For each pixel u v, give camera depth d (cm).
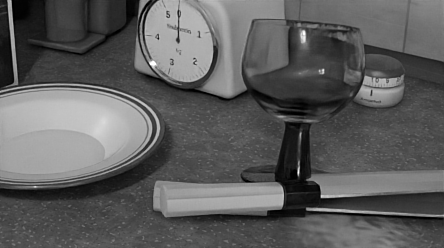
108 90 86.0
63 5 110.3
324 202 71.6
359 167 80.1
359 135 86.6
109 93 85.5
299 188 67.5
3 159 77.1
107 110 83.1
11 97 84.2
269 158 81.1
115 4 109.9
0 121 81.5
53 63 102.3
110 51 106.7
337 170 79.3
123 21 113.0
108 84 96.7
